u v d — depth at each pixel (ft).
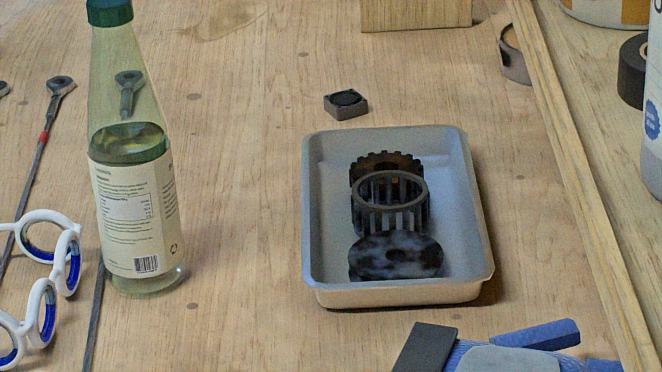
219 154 4.100
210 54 4.691
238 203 3.858
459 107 4.279
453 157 3.969
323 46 4.702
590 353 3.214
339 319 3.373
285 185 3.929
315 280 3.437
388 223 3.726
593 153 2.556
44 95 4.487
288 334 3.332
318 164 3.984
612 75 2.821
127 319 3.416
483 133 4.131
